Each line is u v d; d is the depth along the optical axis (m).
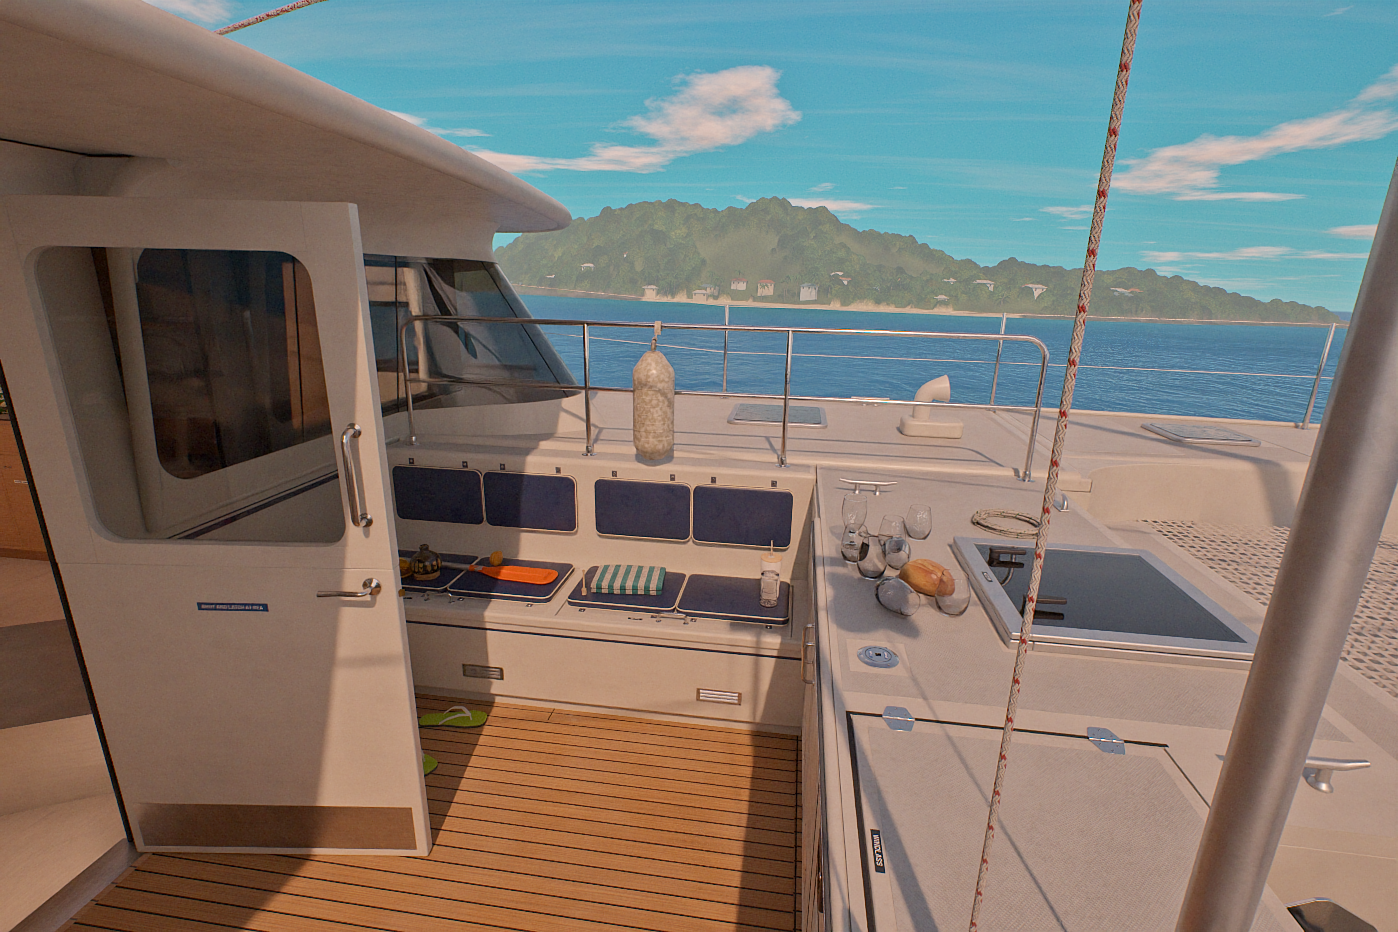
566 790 2.271
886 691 1.307
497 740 2.507
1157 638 1.451
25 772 2.110
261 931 1.761
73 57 0.950
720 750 2.482
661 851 2.037
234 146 1.481
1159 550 2.493
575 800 2.228
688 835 2.099
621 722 2.633
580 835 2.089
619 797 2.246
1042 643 1.459
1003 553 1.856
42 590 3.587
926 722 1.221
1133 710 1.267
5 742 2.068
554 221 3.284
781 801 2.245
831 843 0.954
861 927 0.828
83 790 2.186
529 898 1.873
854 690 1.308
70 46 0.920
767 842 2.079
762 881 1.944
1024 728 1.209
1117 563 1.943
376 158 1.696
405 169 1.849
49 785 2.145
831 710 1.248
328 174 1.857
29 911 1.806
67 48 0.924
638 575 2.753
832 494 2.522
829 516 2.283
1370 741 1.197
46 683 2.286
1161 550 2.494
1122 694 1.316
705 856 2.023
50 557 1.760
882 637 1.507
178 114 1.225
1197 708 1.278
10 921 1.777
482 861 1.988
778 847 2.062
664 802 2.229
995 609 1.577
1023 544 1.965
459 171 1.938
